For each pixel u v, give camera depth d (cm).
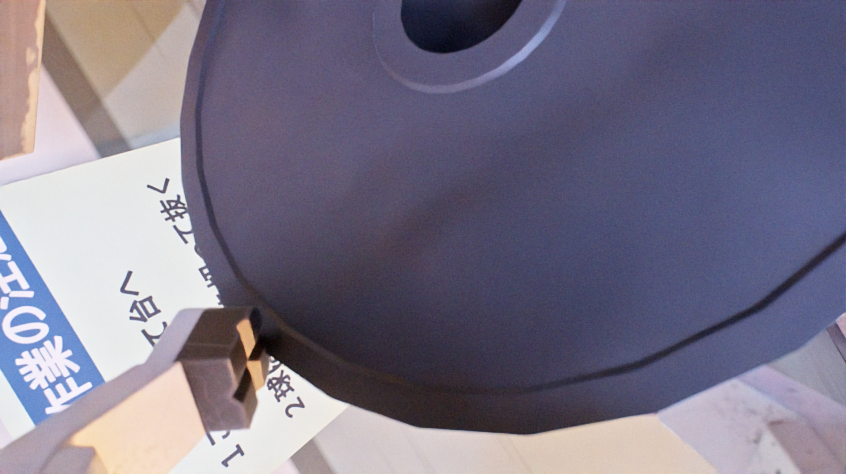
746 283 6.9
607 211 8.0
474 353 8.4
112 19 33.4
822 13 7.2
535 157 8.8
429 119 10.0
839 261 6.4
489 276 8.6
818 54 7.1
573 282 8.0
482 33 13.6
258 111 12.5
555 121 8.7
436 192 9.5
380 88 10.8
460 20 12.8
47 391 24.6
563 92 8.8
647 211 7.7
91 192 28.8
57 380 25.0
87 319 26.6
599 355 7.5
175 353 8.6
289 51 12.5
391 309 9.4
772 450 6.7
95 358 26.2
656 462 52.3
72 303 26.4
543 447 43.5
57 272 26.5
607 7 8.8
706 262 7.2
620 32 8.6
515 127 9.1
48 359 25.0
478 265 8.8
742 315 6.8
